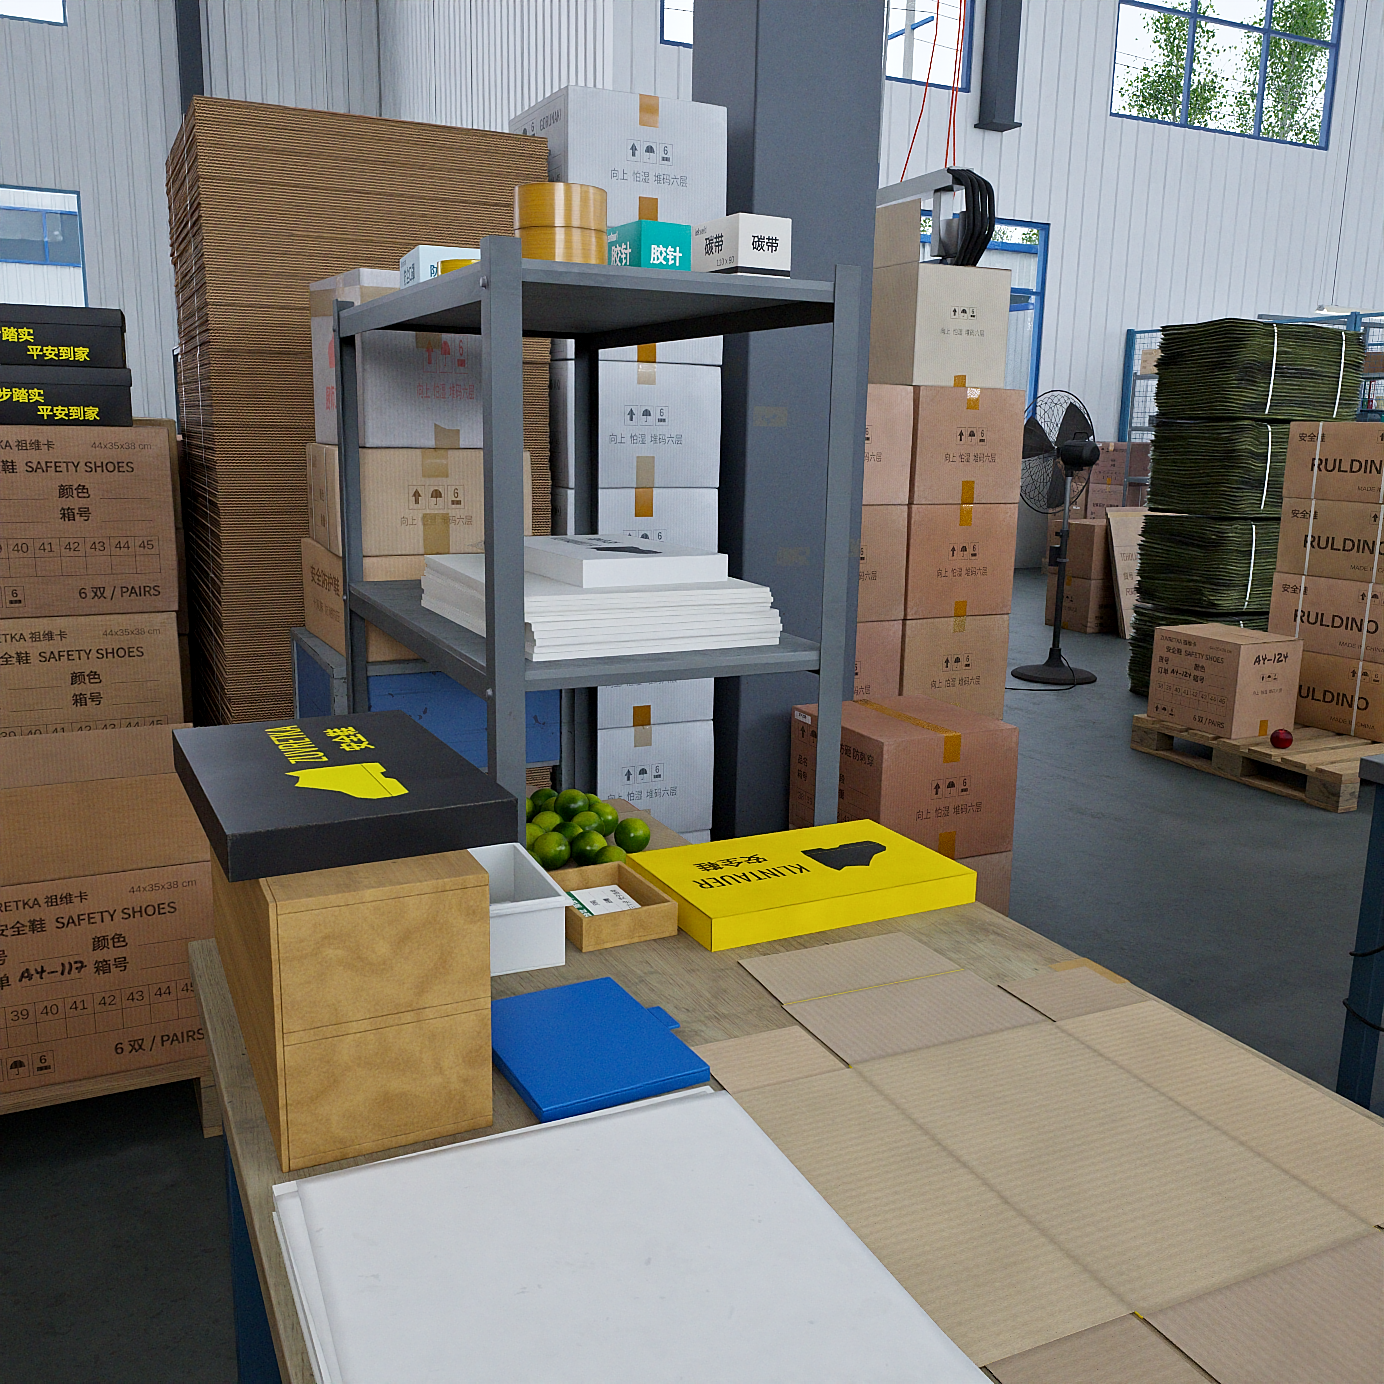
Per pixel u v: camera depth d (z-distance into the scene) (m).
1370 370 10.310
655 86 9.906
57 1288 1.940
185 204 2.760
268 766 1.032
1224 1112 0.974
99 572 2.594
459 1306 0.714
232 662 2.700
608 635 1.535
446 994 0.903
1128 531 8.334
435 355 2.249
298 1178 0.870
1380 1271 0.792
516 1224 0.788
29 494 2.511
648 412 2.981
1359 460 4.932
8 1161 2.266
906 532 3.944
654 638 1.564
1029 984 1.192
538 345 2.852
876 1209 0.845
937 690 4.113
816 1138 0.928
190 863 2.280
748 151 2.997
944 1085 1.005
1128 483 10.894
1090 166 11.871
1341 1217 0.846
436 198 2.700
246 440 2.630
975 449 3.998
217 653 2.859
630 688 3.098
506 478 1.382
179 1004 2.317
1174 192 12.364
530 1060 1.010
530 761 2.435
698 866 1.398
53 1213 2.122
